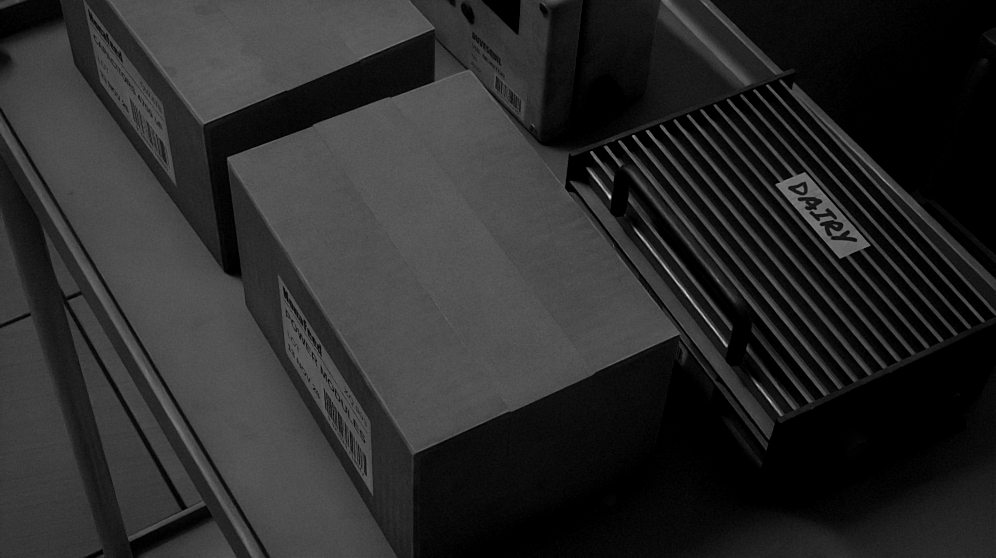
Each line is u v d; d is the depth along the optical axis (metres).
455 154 0.805
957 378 0.837
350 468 0.810
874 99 1.819
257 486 0.817
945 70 1.863
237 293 0.895
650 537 0.809
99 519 1.423
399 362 0.723
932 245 0.841
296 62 0.841
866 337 0.809
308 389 0.826
